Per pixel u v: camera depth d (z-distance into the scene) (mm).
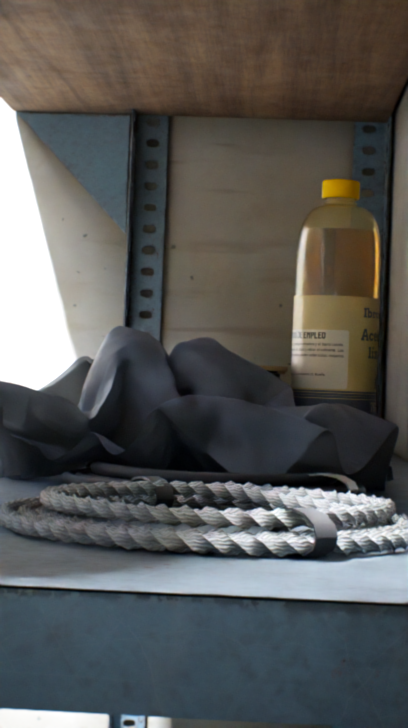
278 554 504
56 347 1729
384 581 456
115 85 1553
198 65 1439
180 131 1727
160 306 1715
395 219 1622
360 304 1319
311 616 411
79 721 1722
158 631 413
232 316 1721
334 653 410
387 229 1666
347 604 410
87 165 1719
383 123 1706
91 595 414
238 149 1724
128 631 413
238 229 1722
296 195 1720
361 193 1716
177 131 1727
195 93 1579
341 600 411
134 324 1716
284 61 1406
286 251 1719
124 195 1717
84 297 1729
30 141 1735
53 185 1733
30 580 426
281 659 411
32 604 414
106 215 1730
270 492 645
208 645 412
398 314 1536
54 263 1732
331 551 505
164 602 413
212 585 432
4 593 415
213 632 412
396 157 1640
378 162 1706
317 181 1719
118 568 462
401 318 1498
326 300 1317
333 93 1549
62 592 414
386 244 1666
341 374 1314
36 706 414
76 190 1732
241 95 1580
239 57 1397
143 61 1431
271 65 1426
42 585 417
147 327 1715
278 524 520
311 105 1620
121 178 1717
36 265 1732
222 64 1431
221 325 1721
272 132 1722
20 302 1732
